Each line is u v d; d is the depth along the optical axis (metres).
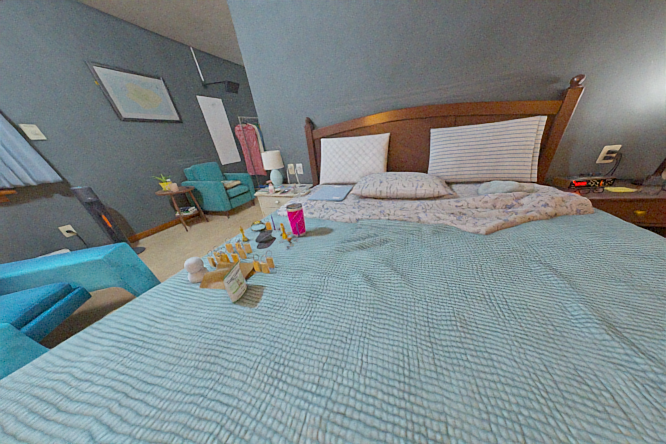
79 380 0.550
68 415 0.489
